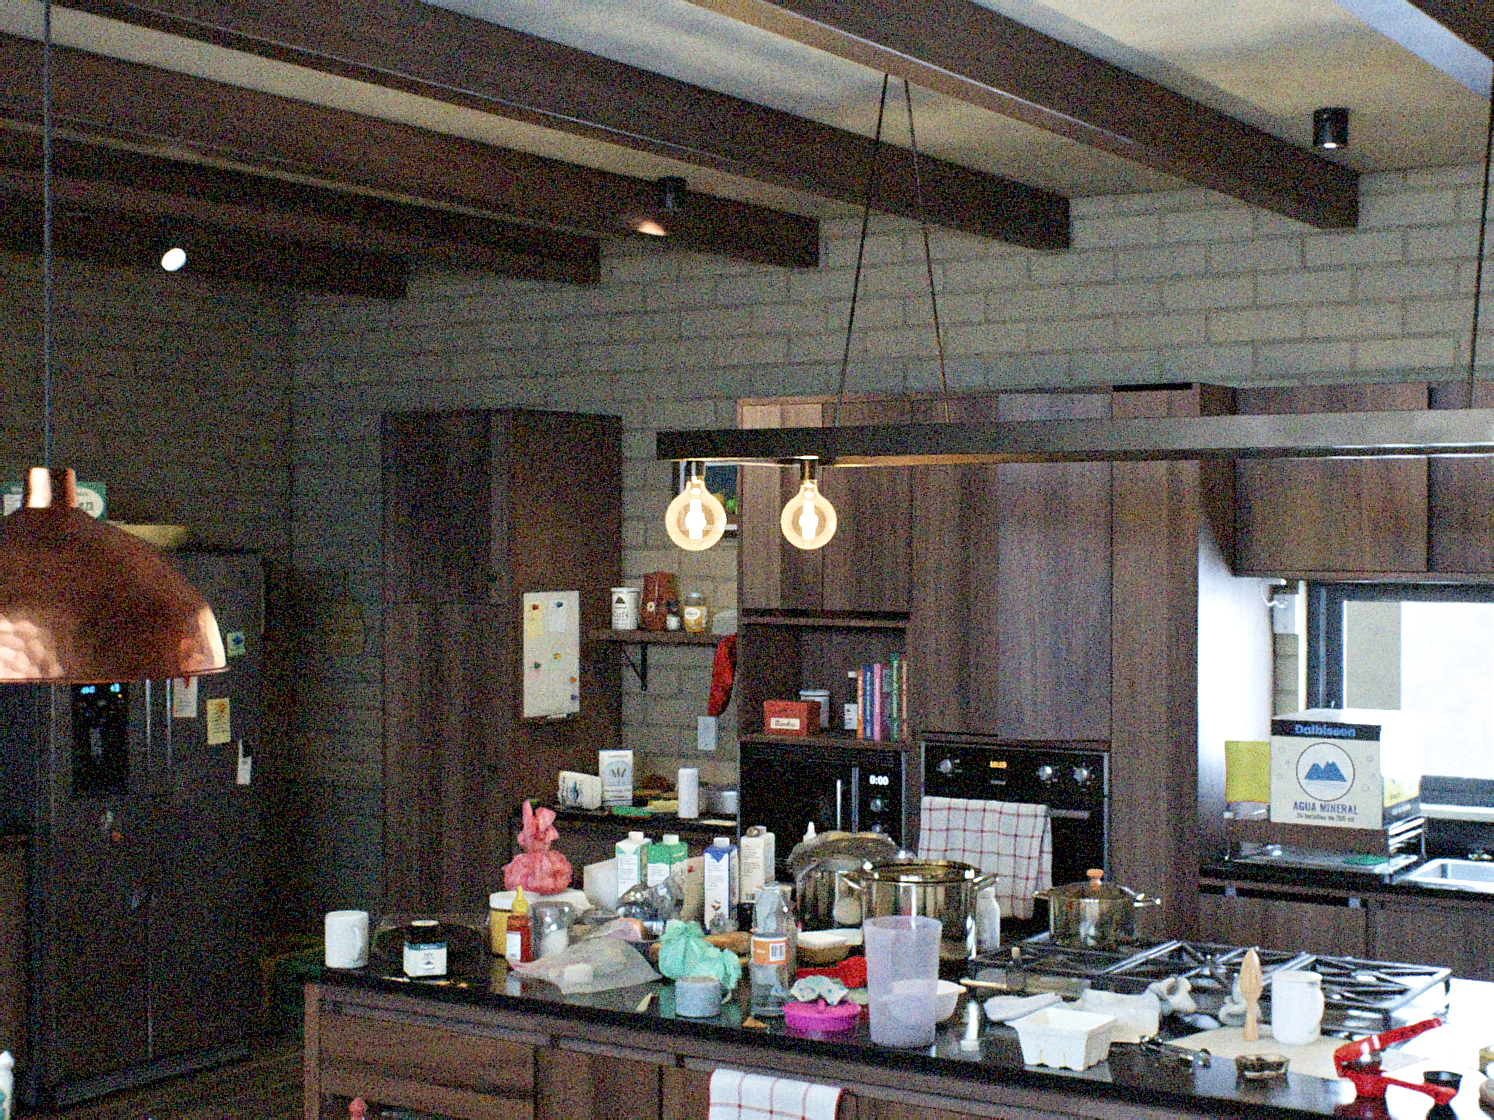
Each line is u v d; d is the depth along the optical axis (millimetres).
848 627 7133
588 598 7779
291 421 8821
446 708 7575
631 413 7917
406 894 7681
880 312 7367
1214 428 3941
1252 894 6250
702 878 5336
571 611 7681
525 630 7466
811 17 3870
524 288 8173
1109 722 6260
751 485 6899
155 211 6215
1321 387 6198
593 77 4870
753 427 6893
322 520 8733
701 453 4533
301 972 8051
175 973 7377
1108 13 4497
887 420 6637
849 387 7433
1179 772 6151
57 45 4778
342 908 8694
